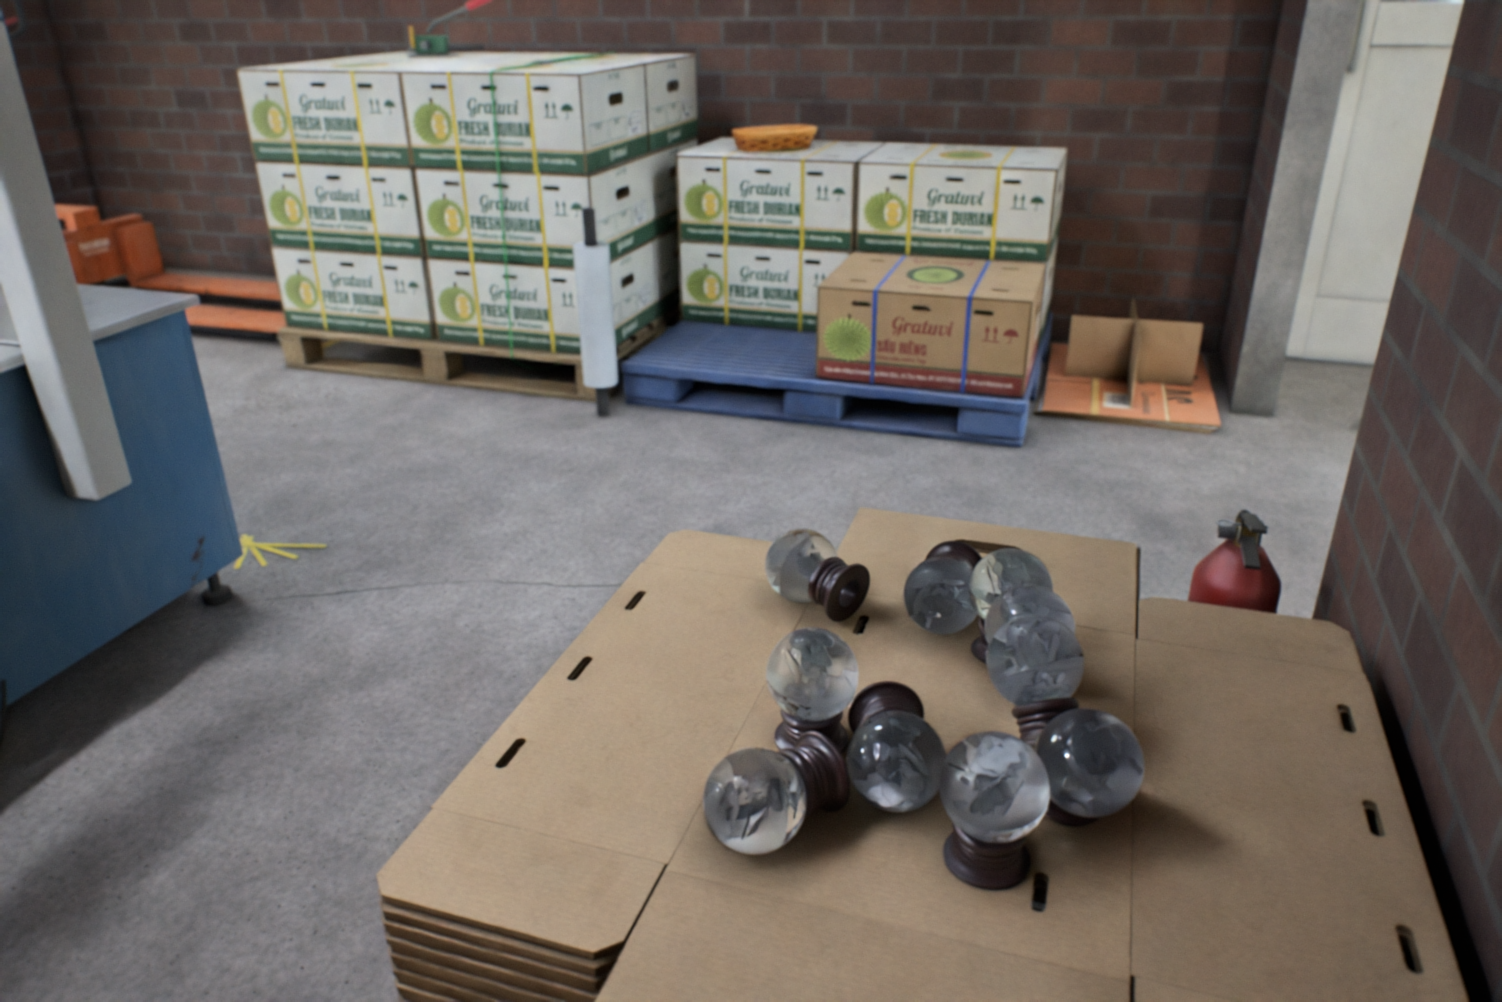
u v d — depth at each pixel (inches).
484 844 41.89
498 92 123.70
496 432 126.35
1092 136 143.26
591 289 122.74
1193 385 135.17
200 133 188.53
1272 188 117.99
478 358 151.53
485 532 103.27
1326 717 48.41
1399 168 134.04
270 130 135.42
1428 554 49.61
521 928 38.14
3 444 70.51
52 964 58.03
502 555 99.06
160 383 81.71
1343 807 43.17
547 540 101.62
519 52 163.91
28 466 72.37
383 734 75.54
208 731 76.09
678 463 117.54
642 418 129.84
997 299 115.03
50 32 188.97
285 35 175.43
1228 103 136.68
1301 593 91.23
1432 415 51.73
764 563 61.87
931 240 132.20
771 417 128.42
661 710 49.48
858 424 125.25
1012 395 118.80
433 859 41.21
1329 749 46.41
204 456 86.67
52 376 69.84
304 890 62.57
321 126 132.88
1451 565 46.40
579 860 41.07
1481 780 40.17
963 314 116.83
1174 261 146.31
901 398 121.76
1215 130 138.37
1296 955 36.68
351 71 128.50
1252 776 44.90
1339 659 52.49
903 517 66.95
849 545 63.72
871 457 118.37
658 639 54.84
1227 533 66.46
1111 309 151.51
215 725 76.70
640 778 45.26
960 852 40.10
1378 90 131.44
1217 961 36.50
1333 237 139.46
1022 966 36.41
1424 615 49.04
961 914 38.47
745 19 151.36
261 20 175.72
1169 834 41.93
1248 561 63.16
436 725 76.39
